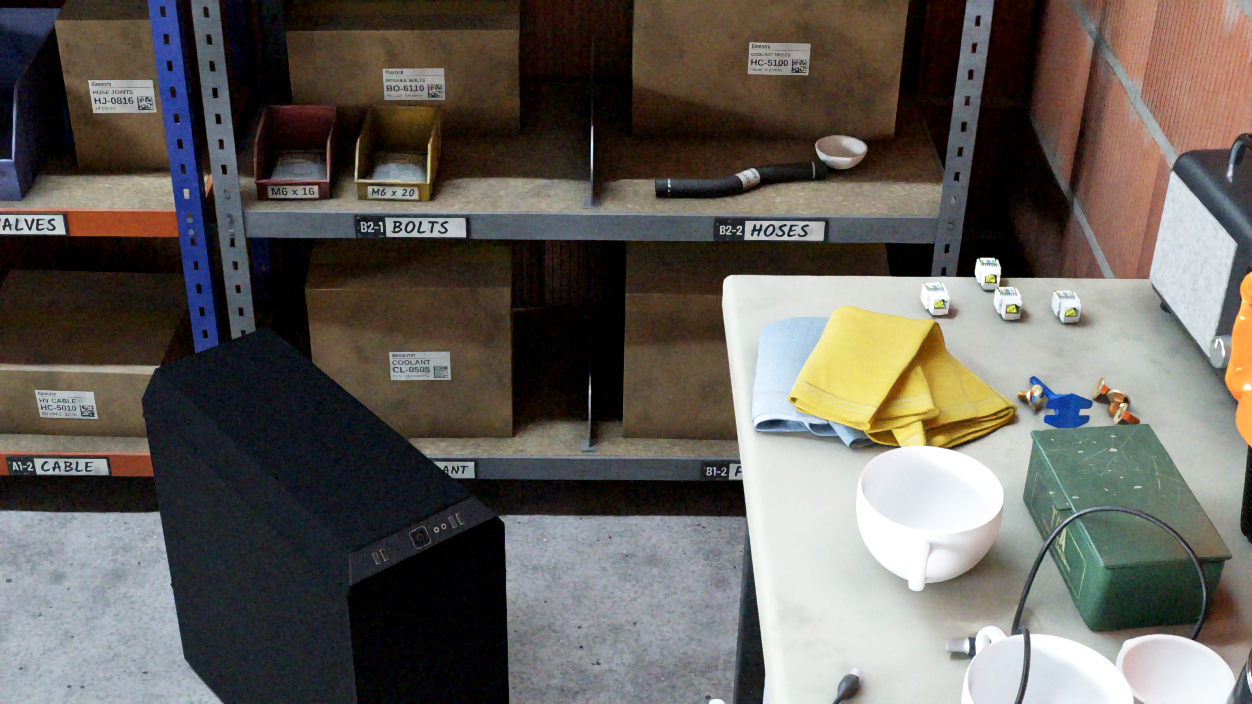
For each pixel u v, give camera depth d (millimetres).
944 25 2760
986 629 1105
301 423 2053
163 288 2791
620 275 3008
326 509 1917
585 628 2492
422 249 2609
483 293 2525
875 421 1361
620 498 2750
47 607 2505
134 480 2764
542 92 2735
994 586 1231
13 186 2389
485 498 2743
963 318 1536
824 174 2490
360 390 2608
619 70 2796
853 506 1306
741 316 1532
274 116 2514
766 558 1254
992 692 1099
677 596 2554
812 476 1337
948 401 1393
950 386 1410
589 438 2641
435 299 2527
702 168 2523
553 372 2824
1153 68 2178
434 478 1968
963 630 1191
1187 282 1468
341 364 2581
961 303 1558
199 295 2457
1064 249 2585
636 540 2662
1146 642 1141
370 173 2485
